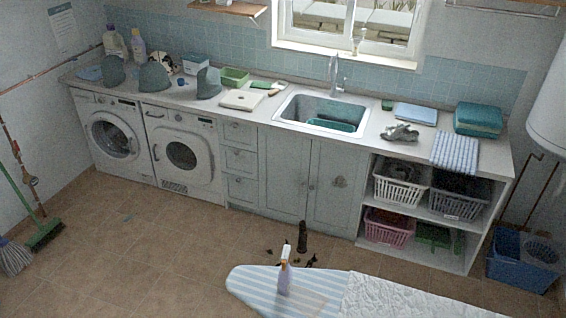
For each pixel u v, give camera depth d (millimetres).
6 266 2555
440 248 2894
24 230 2944
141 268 2713
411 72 2671
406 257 2824
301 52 2836
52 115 2959
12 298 2503
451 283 2700
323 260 2818
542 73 2412
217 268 2734
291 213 2937
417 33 2642
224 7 2672
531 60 2392
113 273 2674
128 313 2449
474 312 1535
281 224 3078
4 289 2551
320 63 2843
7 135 2607
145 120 2935
